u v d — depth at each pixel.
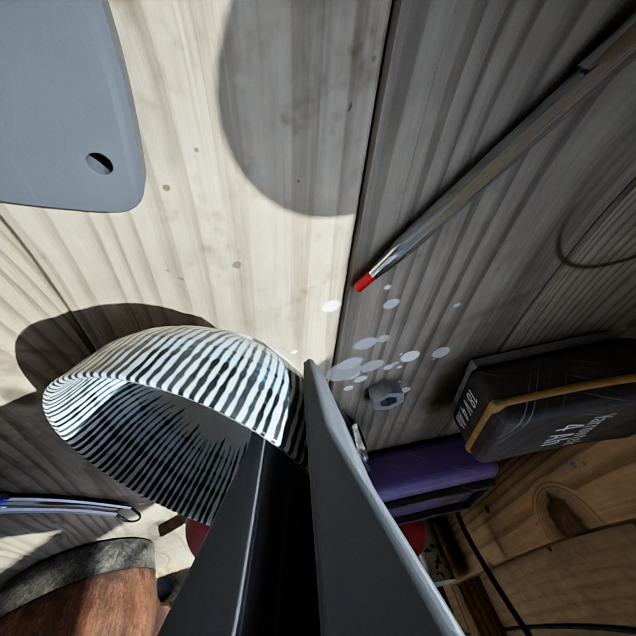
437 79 0.120
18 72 0.092
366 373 0.246
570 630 0.530
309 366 0.115
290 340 0.201
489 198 0.159
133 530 0.365
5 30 0.088
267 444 0.100
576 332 0.262
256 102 0.113
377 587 0.068
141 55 0.101
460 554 0.611
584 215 0.179
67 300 0.151
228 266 0.155
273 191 0.134
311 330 0.199
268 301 0.175
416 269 0.181
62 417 0.136
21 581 0.343
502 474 0.474
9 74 0.092
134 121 0.103
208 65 0.104
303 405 0.112
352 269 0.172
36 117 0.097
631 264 0.215
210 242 0.145
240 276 0.160
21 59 0.091
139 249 0.141
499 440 0.241
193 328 0.120
